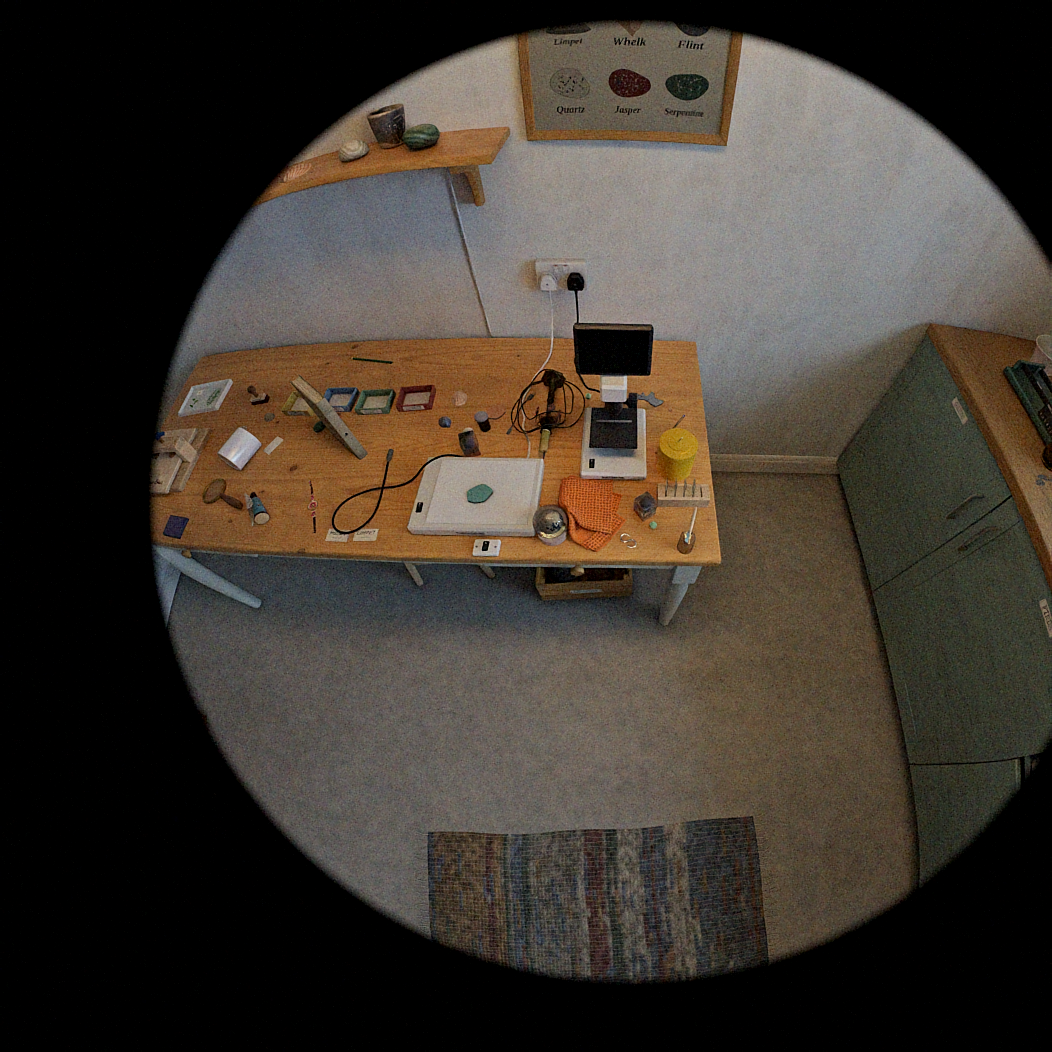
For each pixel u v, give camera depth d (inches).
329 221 39.23
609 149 35.30
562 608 65.57
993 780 36.21
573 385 48.96
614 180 37.76
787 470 79.39
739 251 43.94
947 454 48.22
